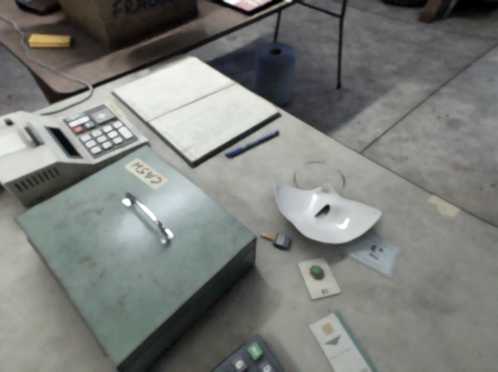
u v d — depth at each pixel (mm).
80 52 1059
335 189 668
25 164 618
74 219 517
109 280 449
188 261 465
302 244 583
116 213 523
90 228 505
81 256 474
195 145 742
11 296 535
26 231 505
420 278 542
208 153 730
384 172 698
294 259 564
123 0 1027
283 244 576
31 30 1142
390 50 2536
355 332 487
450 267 555
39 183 628
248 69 2408
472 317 506
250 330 489
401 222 614
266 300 518
